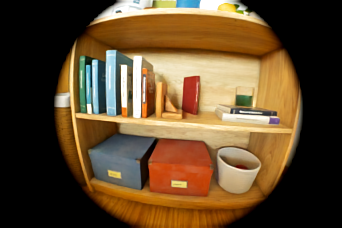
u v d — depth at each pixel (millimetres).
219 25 349
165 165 433
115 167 460
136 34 445
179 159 462
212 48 563
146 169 532
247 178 436
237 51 563
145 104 395
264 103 541
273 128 355
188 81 538
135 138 635
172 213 437
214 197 451
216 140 677
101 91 423
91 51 447
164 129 688
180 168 431
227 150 624
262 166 503
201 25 362
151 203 474
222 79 612
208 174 434
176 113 424
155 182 455
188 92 542
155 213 430
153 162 433
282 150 391
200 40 483
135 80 379
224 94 626
